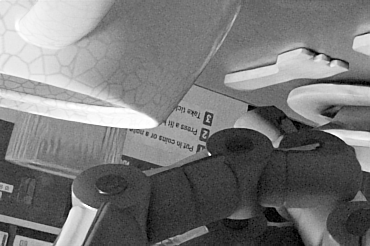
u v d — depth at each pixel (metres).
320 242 0.208
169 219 0.198
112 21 0.223
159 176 0.200
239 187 0.208
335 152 0.210
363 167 0.580
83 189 0.195
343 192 0.209
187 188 0.200
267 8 0.409
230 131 0.217
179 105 1.999
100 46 0.224
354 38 0.424
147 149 1.957
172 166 0.208
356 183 0.210
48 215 1.835
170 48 0.238
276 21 0.426
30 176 1.816
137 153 1.944
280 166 0.208
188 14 0.236
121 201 0.192
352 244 0.195
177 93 0.256
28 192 1.810
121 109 0.288
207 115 2.037
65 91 0.313
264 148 0.211
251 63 0.525
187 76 0.254
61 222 1.850
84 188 0.196
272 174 0.208
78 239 0.183
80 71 0.225
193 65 0.253
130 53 0.230
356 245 0.194
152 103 0.246
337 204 0.209
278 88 0.578
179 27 0.236
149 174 0.204
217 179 0.204
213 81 0.604
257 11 0.417
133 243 0.187
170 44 0.237
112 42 0.225
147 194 0.194
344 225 0.201
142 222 0.195
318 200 0.210
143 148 1.952
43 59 0.221
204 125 2.033
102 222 0.185
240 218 0.213
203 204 0.202
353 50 0.445
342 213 0.205
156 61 0.237
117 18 0.223
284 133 0.237
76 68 0.224
